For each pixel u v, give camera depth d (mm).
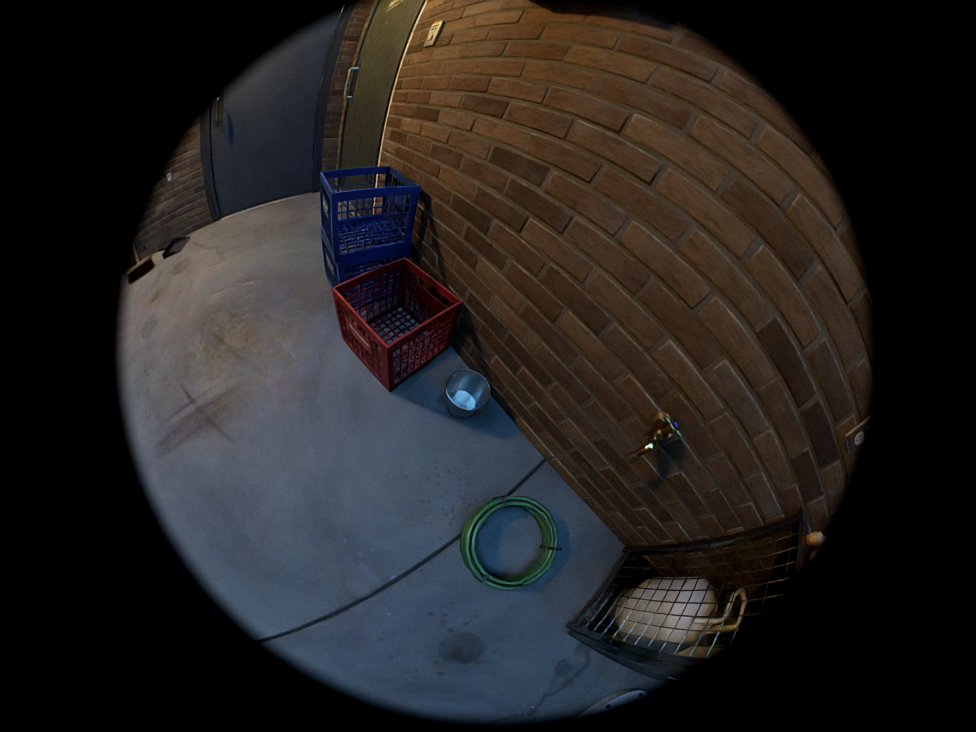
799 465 209
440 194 731
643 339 461
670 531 534
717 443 384
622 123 289
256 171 990
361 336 723
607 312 504
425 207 823
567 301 567
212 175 667
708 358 364
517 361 788
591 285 505
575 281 533
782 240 183
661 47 126
